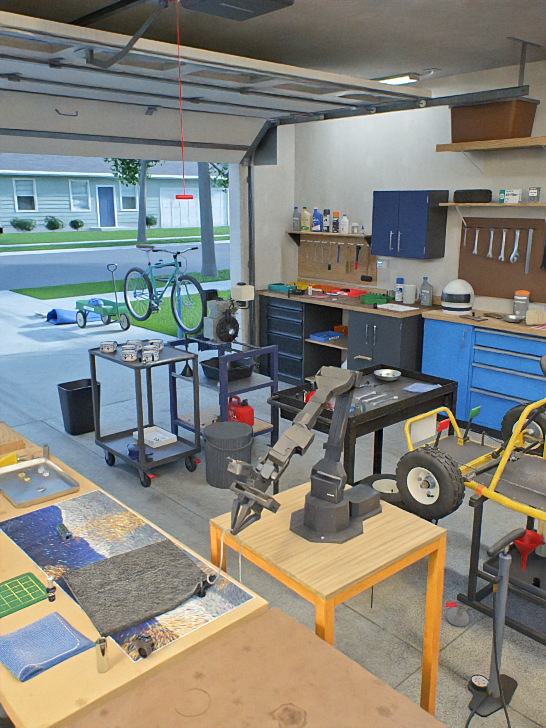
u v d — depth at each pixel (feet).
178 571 5.134
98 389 16.410
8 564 5.305
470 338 15.898
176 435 14.714
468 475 8.309
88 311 29.335
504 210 16.126
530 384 15.027
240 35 12.387
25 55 10.287
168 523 11.933
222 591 4.922
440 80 16.836
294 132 20.958
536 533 8.698
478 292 16.939
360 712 3.787
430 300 17.659
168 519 12.080
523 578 8.526
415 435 9.841
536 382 14.910
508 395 16.724
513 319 15.155
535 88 15.092
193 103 15.411
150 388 15.143
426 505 8.258
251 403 18.833
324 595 4.910
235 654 4.256
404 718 3.746
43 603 4.797
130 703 3.857
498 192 16.164
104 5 10.500
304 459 14.815
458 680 8.100
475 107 14.916
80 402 16.150
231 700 3.875
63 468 7.157
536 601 8.145
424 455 8.143
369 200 19.180
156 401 19.032
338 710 3.800
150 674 4.147
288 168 21.069
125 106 15.432
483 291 16.828
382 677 8.141
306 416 5.373
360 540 5.680
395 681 8.076
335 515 5.715
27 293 39.761
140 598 4.795
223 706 3.830
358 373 5.677
